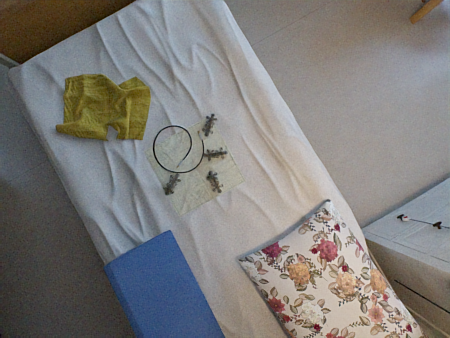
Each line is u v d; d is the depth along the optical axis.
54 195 1.842
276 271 1.019
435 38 1.903
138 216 1.155
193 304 1.084
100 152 1.170
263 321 1.139
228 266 1.143
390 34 1.905
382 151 1.859
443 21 1.910
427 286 1.211
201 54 1.195
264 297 1.054
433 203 1.519
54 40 1.285
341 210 1.145
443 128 1.868
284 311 0.994
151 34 1.191
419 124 1.869
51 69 1.168
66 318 1.797
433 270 1.070
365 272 0.992
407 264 1.278
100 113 1.177
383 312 0.958
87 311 1.799
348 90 1.882
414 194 1.842
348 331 0.950
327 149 1.859
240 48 1.168
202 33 1.199
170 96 1.185
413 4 1.917
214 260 1.145
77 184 1.139
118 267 1.008
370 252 1.644
